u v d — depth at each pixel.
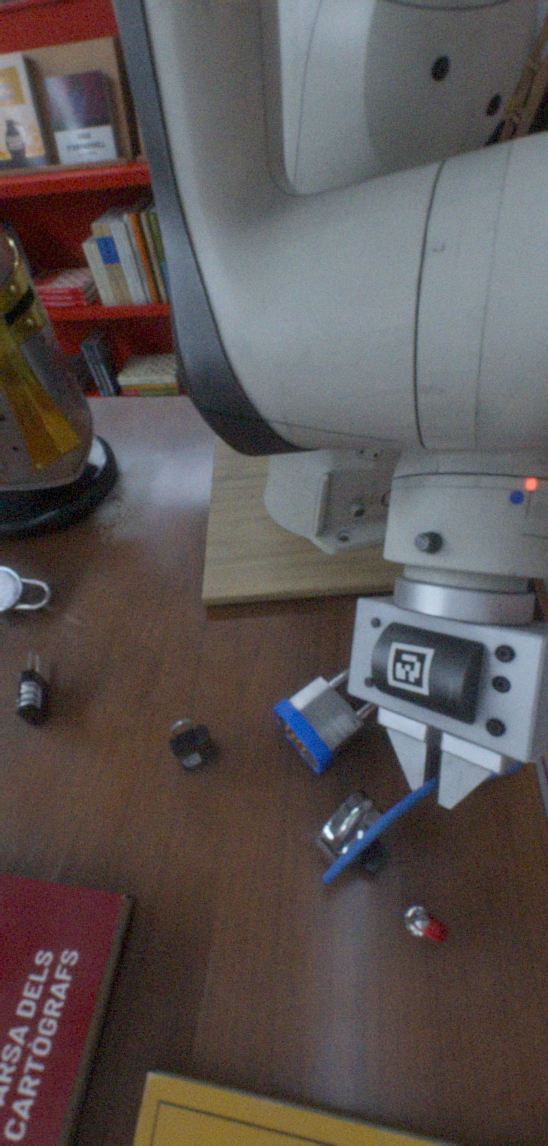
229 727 0.385
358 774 0.350
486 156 0.142
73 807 0.360
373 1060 0.259
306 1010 0.274
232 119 0.150
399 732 0.281
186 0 0.130
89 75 1.453
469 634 0.235
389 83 0.204
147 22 0.136
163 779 0.365
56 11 1.456
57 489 0.569
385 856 0.292
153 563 0.513
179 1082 0.252
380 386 0.162
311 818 0.335
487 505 0.219
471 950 0.282
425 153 0.225
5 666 0.450
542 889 0.297
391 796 0.338
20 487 0.499
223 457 0.599
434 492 0.231
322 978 0.282
